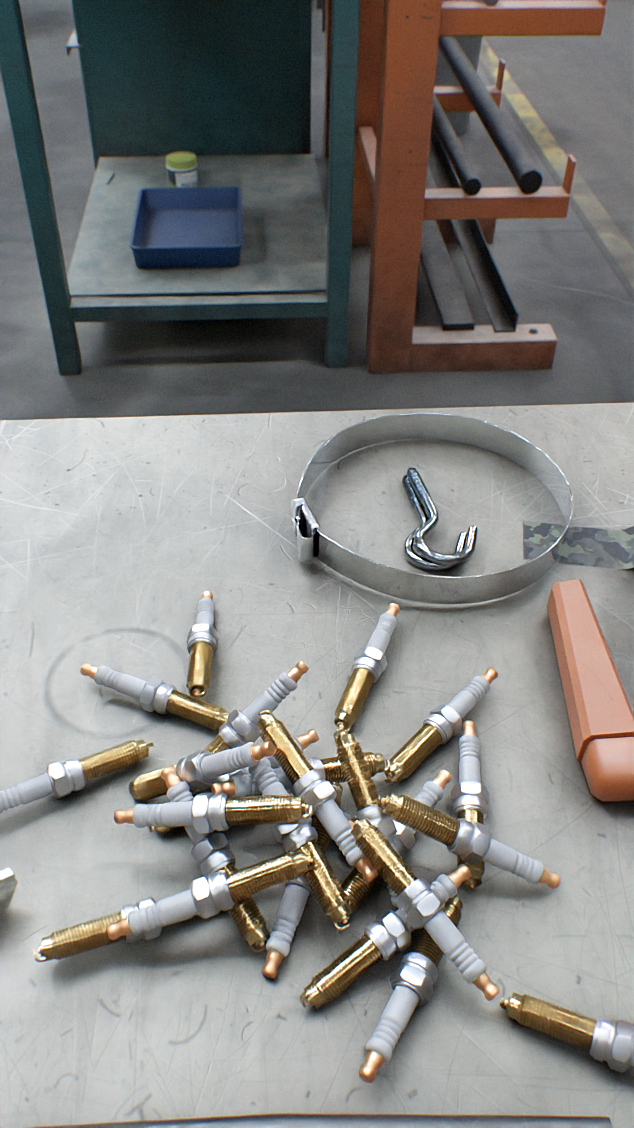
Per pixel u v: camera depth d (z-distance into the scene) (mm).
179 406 2208
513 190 2090
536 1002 336
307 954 358
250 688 452
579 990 349
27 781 397
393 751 427
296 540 531
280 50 2701
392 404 2225
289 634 478
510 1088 325
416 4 1792
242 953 358
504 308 2396
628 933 366
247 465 581
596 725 413
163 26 2641
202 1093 323
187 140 2848
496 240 2888
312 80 4024
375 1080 326
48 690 450
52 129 3551
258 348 2404
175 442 597
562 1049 334
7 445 593
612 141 3527
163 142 2847
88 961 355
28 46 4344
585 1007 345
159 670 460
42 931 364
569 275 2722
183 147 2860
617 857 389
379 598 498
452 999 347
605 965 356
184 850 389
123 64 2698
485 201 2069
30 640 473
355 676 444
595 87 3999
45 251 2093
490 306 2402
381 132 1948
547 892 378
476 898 375
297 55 2713
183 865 384
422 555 509
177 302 2212
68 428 607
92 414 2180
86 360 2352
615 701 423
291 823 362
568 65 4226
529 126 3634
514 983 351
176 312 2217
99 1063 329
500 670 462
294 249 2412
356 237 2827
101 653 467
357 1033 337
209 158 2863
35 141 1938
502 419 620
